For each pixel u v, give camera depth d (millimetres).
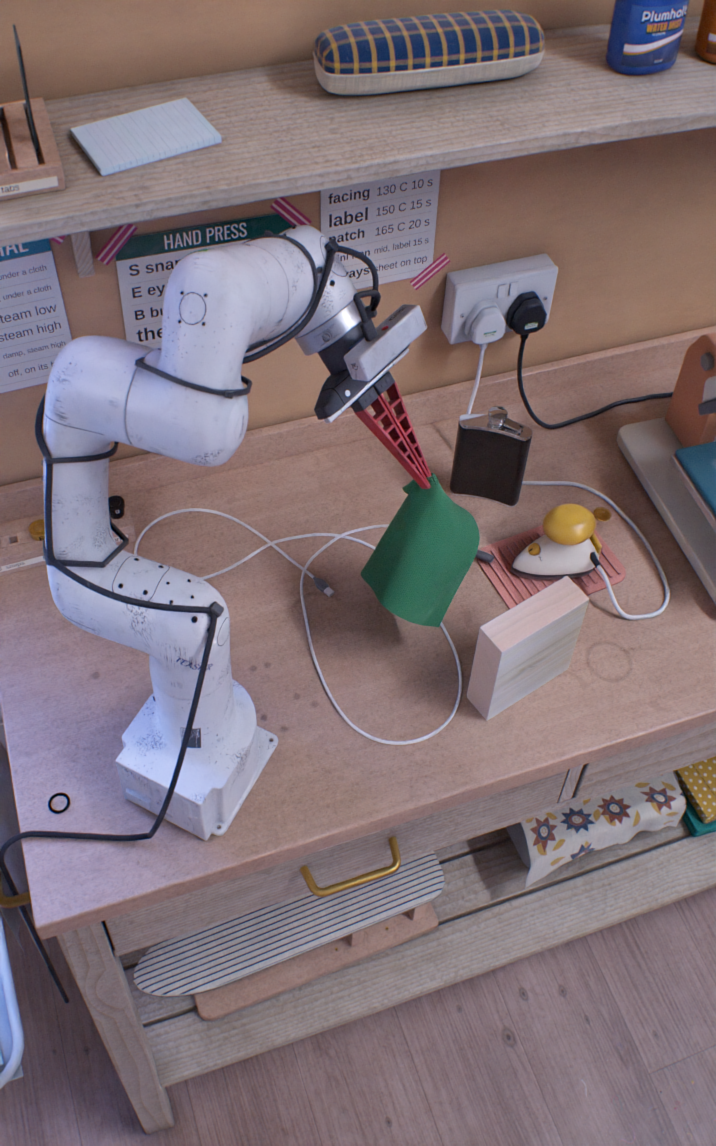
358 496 1437
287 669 1259
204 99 1041
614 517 1424
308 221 1238
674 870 1826
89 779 1163
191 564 1355
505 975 1930
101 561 980
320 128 1011
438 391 1497
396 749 1196
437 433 1517
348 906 1639
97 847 1115
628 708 1238
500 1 1123
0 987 1020
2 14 964
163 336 844
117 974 1249
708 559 1342
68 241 1156
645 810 1758
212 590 980
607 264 1448
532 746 1203
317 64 1032
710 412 1260
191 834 1126
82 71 1031
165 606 930
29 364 1248
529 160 1284
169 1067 1607
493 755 1194
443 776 1176
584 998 1906
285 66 1088
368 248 1293
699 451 1354
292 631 1294
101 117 1016
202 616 959
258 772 1167
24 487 1362
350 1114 1777
